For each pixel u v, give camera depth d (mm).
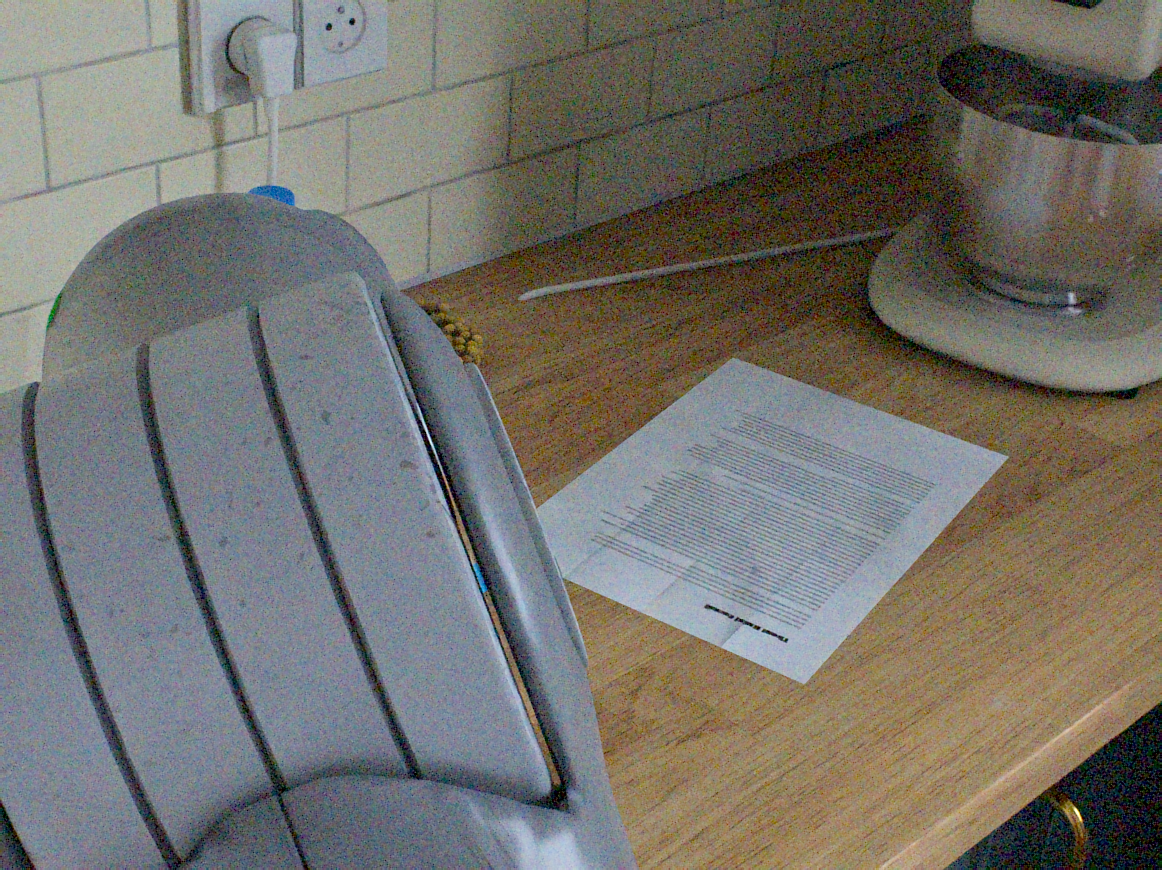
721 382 1264
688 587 1055
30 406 297
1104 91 1366
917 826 898
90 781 267
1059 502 1163
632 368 1273
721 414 1227
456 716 276
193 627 268
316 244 411
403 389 281
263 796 274
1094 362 1266
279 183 1228
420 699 273
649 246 1444
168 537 270
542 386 1242
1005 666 1013
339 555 270
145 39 1107
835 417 1234
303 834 269
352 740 273
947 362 1314
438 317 1267
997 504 1156
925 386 1281
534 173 1401
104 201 1136
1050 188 1212
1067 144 1194
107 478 276
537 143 1388
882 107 1694
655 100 1463
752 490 1149
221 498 272
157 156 1150
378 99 1258
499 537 279
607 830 303
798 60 1573
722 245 1455
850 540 1109
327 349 286
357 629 272
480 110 1331
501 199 1387
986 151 1225
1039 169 1208
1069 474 1194
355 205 1285
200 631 268
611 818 307
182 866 271
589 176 1447
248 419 279
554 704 287
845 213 1526
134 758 267
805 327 1345
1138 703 1032
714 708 964
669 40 1444
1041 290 1301
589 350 1291
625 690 972
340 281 305
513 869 281
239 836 269
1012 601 1067
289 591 269
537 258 1411
